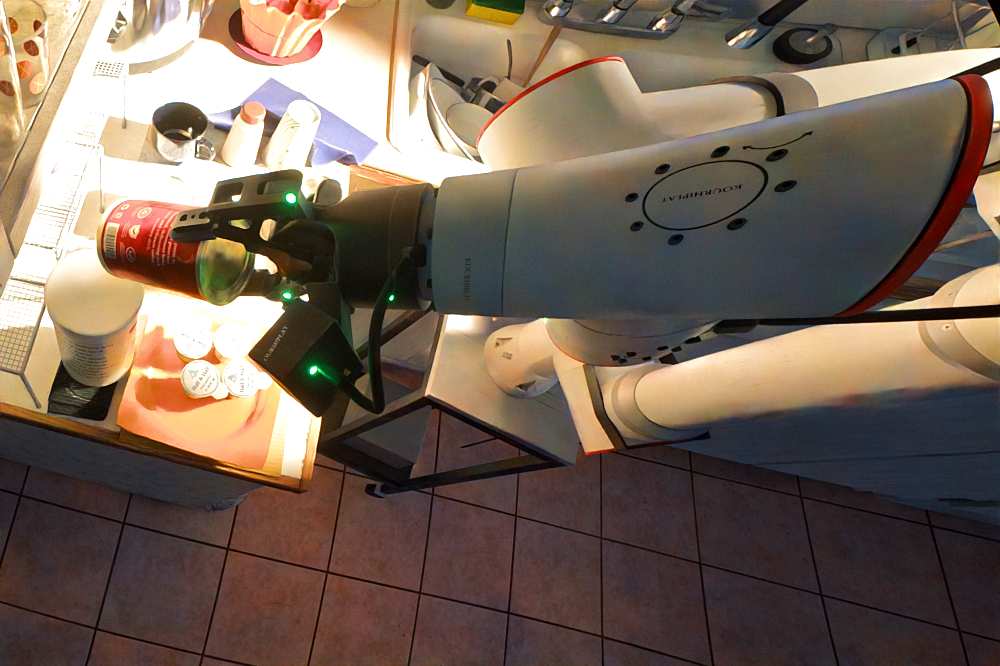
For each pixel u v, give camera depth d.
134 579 1.518
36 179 0.369
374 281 0.266
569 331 0.271
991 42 0.815
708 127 0.263
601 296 0.198
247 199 0.278
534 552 1.544
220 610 1.496
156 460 0.876
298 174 0.263
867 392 0.433
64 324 0.517
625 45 0.913
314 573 1.526
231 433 0.682
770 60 0.900
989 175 0.347
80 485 1.588
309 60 0.895
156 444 0.692
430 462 1.621
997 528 1.593
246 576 1.523
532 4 0.938
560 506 1.585
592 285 0.197
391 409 0.994
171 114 0.797
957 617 1.519
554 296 0.210
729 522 1.580
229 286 0.379
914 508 1.605
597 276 0.194
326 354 0.271
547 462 0.867
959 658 1.488
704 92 0.270
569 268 0.198
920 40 0.881
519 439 0.843
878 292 0.159
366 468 1.409
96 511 1.569
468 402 0.857
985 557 1.568
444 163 0.825
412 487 1.335
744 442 1.401
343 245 0.268
